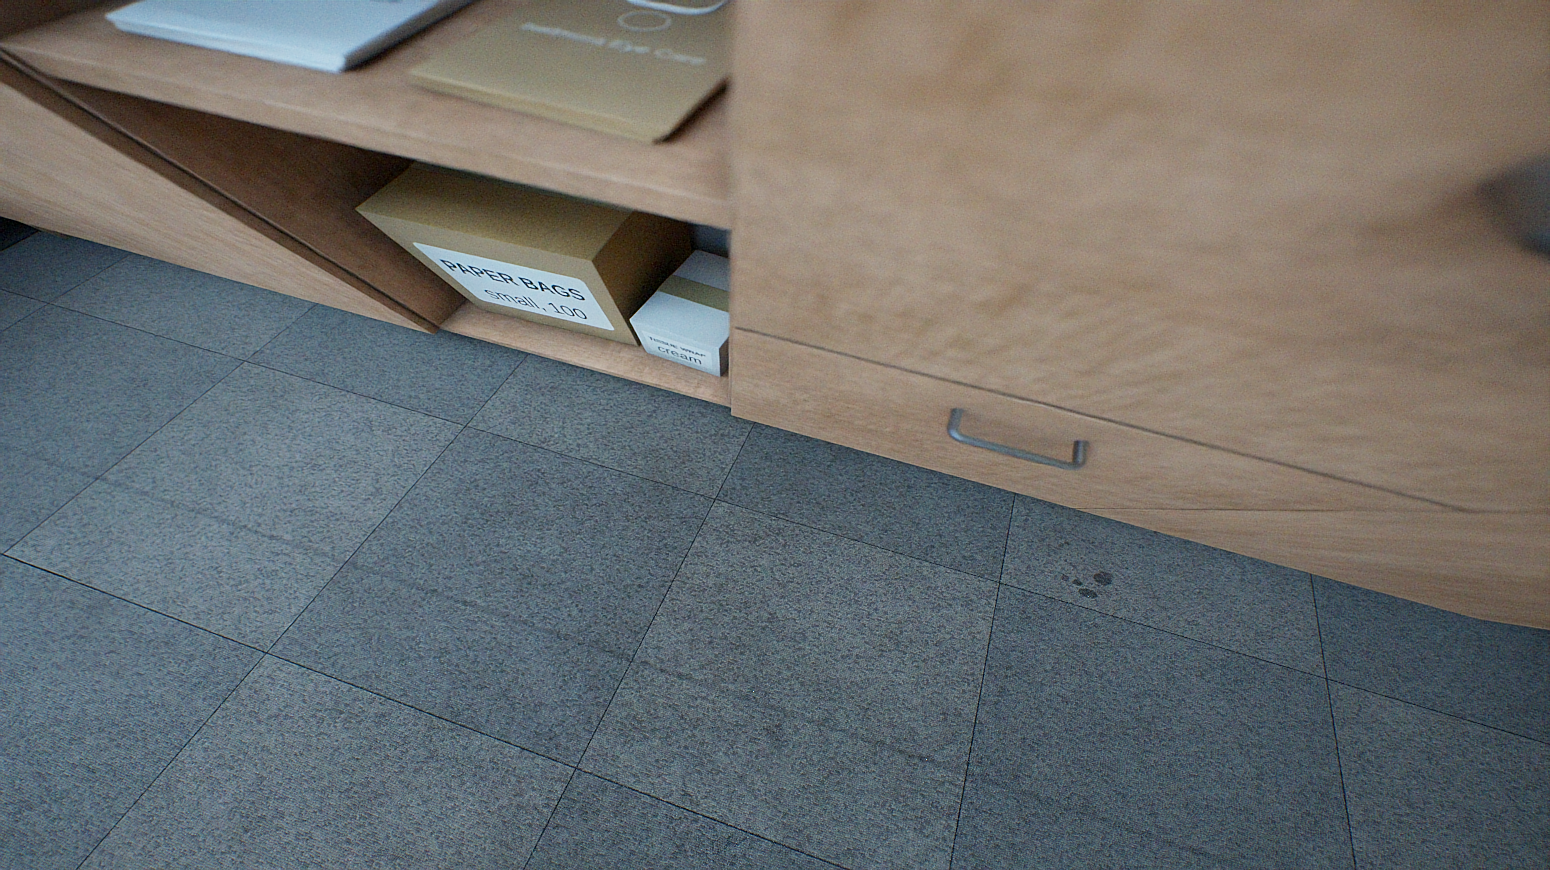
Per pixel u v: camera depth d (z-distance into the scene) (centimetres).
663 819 41.3
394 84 20.9
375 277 44.7
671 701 45.7
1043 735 45.4
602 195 19.5
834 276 18.2
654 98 19.5
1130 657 49.1
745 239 17.5
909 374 25.7
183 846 39.3
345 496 54.7
